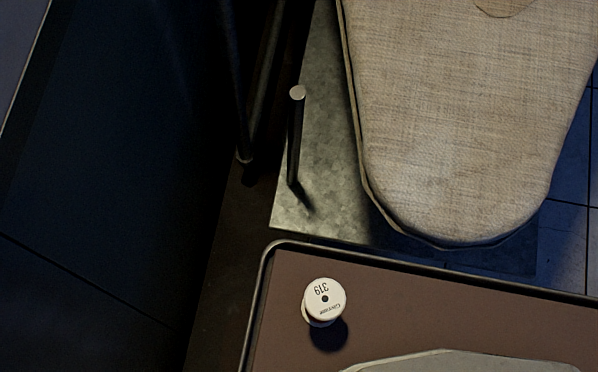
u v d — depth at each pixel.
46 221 0.502
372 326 0.486
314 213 0.815
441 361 0.430
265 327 0.483
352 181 0.832
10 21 0.393
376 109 0.528
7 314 0.463
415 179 0.508
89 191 0.585
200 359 1.336
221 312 1.370
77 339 0.628
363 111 0.533
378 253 1.424
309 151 0.844
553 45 0.554
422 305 0.492
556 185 1.492
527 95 0.536
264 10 1.567
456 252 0.803
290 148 0.699
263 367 0.473
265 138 1.511
